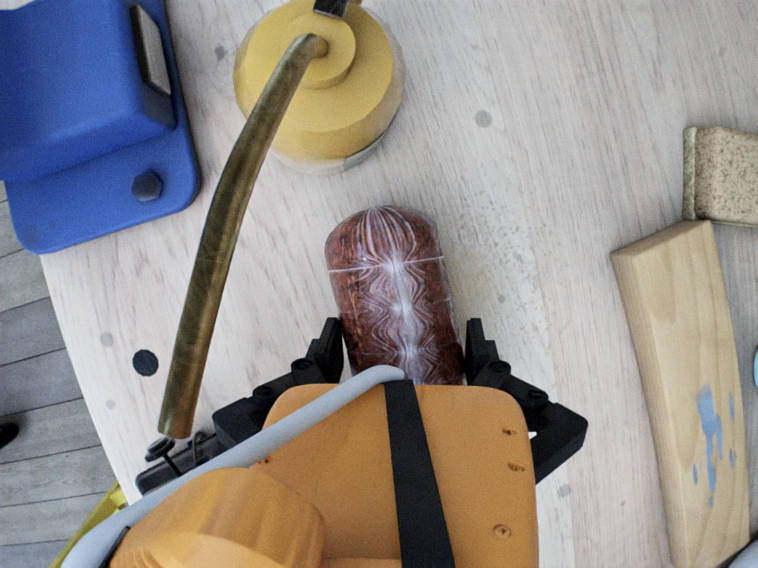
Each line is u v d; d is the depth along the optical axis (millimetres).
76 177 260
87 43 197
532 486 143
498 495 137
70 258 280
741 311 328
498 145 294
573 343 317
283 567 65
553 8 283
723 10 292
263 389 213
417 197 294
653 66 294
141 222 270
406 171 291
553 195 301
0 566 1233
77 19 194
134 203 266
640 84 295
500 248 303
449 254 301
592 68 291
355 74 181
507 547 120
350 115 187
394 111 202
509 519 129
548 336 314
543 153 297
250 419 204
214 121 277
